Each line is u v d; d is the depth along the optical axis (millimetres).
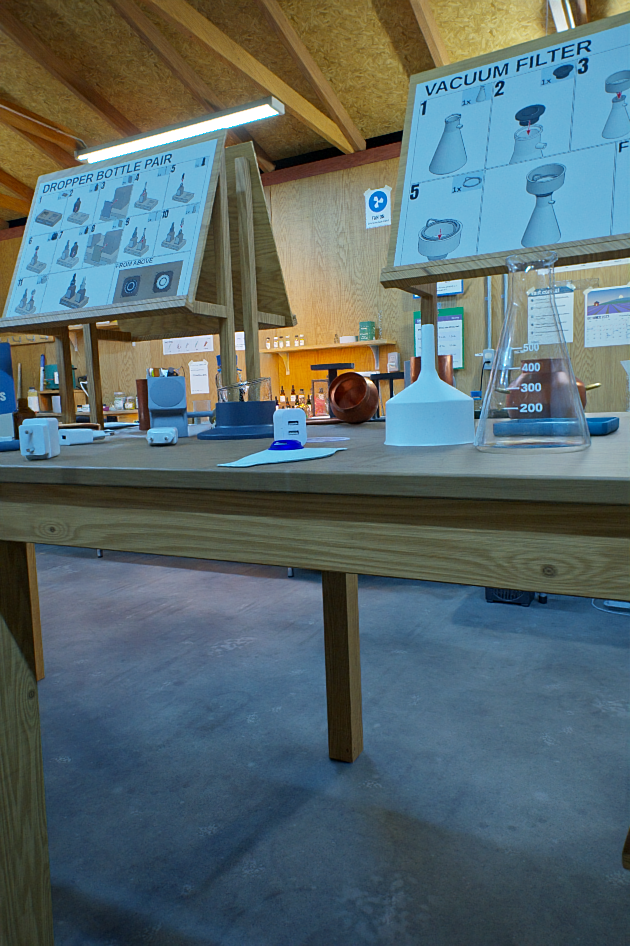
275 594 3177
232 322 1147
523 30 2999
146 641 2625
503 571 463
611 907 1220
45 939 860
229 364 1143
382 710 1975
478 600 2971
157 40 3173
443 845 1389
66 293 1172
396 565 501
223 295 1133
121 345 4714
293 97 3172
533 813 1483
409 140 923
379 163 3694
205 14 3068
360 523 511
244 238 1182
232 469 551
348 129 3629
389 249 889
